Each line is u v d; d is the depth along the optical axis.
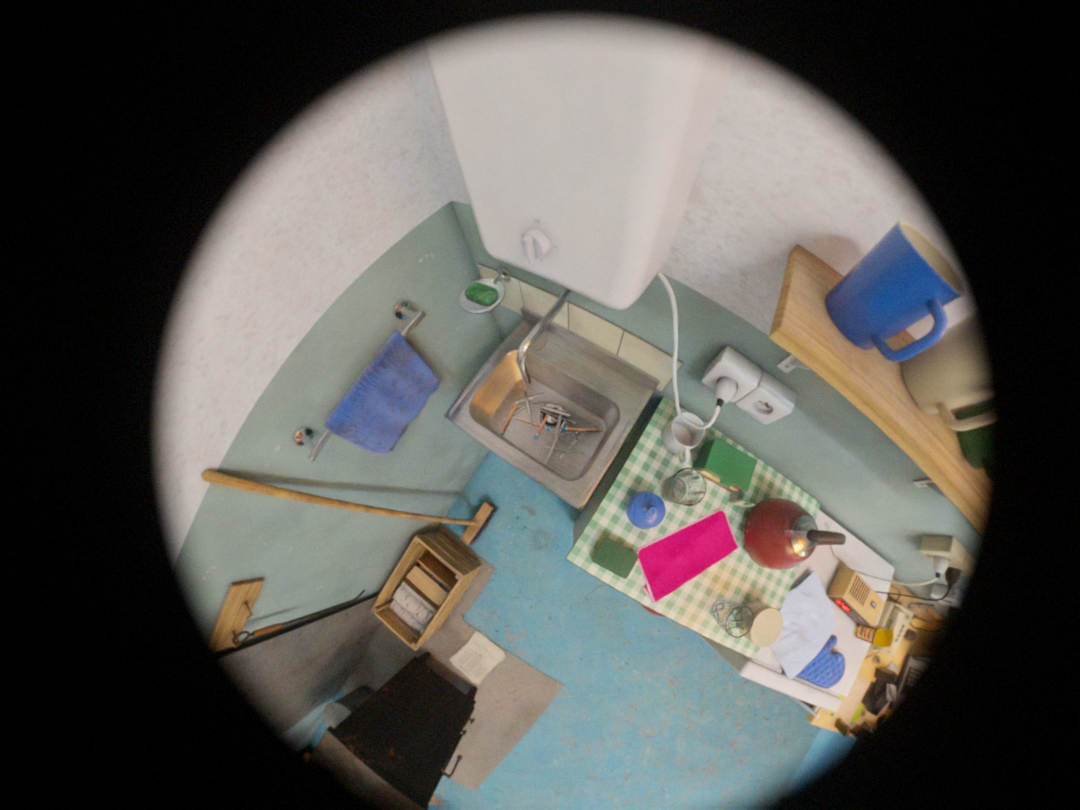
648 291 0.437
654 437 0.673
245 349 0.270
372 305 0.457
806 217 0.193
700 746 1.026
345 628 0.859
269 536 0.434
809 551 0.455
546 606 1.301
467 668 1.173
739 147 0.176
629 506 0.580
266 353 0.305
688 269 0.352
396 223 0.390
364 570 0.891
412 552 1.141
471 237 0.546
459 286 0.649
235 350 0.255
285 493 0.411
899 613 0.526
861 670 0.546
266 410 0.345
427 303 0.589
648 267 0.268
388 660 1.158
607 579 0.579
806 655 0.493
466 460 1.308
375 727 0.604
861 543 0.602
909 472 0.329
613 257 0.246
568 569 1.359
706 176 0.222
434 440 0.959
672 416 0.689
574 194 0.199
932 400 0.151
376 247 0.388
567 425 0.798
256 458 0.356
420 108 0.265
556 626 1.270
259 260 0.228
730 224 0.256
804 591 0.552
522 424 0.804
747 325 0.370
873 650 0.541
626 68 0.091
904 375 0.173
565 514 1.441
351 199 0.292
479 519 1.320
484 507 1.340
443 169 0.380
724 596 0.562
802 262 0.210
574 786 0.956
